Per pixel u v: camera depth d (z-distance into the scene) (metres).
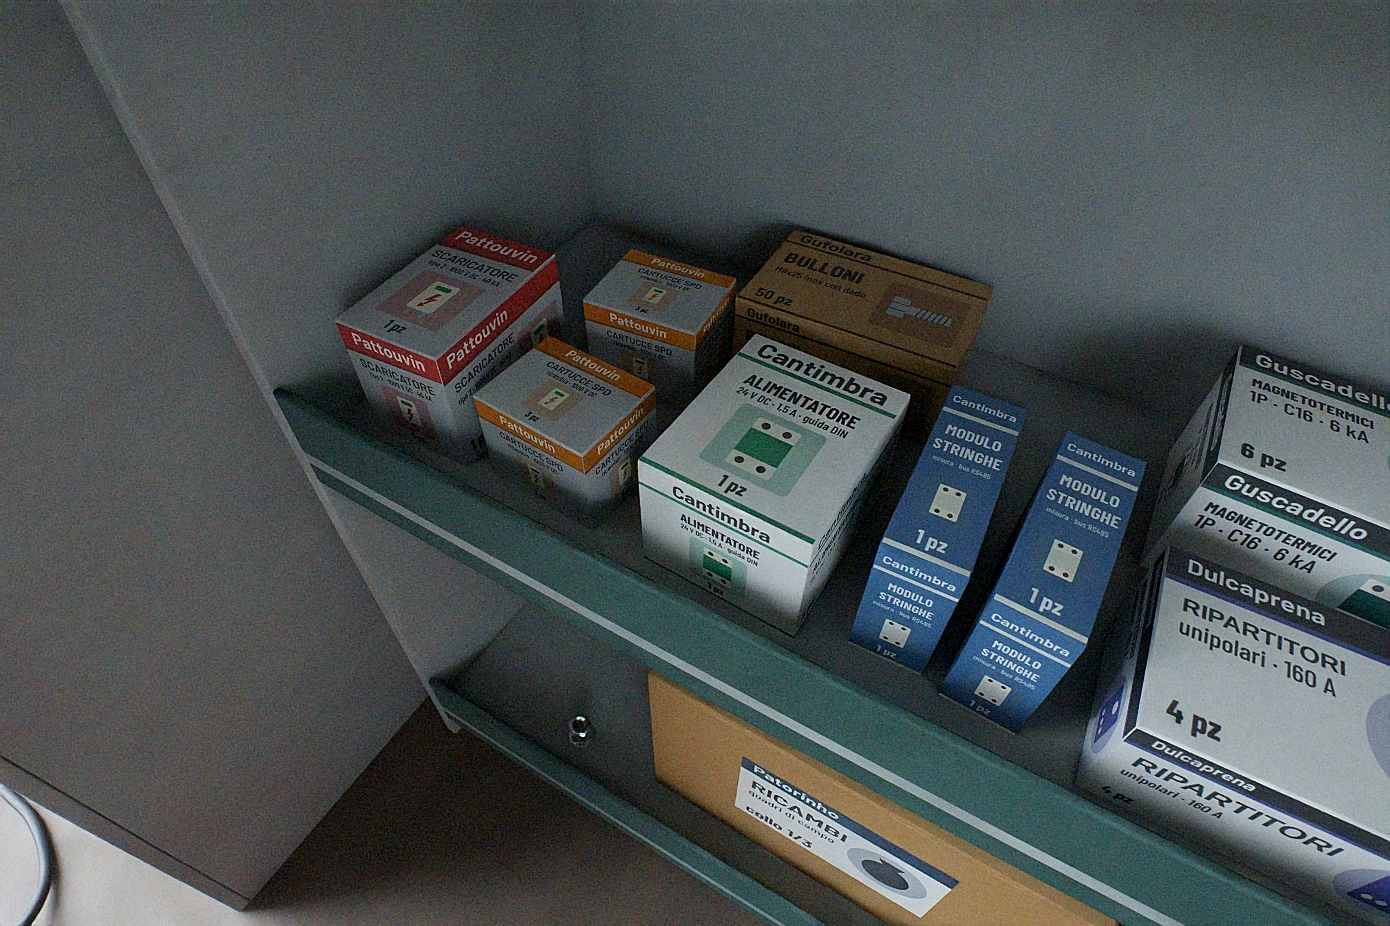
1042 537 0.298
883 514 0.407
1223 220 0.379
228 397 0.439
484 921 0.628
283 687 0.573
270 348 0.393
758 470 0.329
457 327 0.384
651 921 0.630
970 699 0.326
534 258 0.427
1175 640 0.289
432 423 0.413
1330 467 0.322
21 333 0.331
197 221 0.333
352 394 0.455
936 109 0.419
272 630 0.541
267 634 0.538
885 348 0.411
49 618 0.391
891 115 0.434
